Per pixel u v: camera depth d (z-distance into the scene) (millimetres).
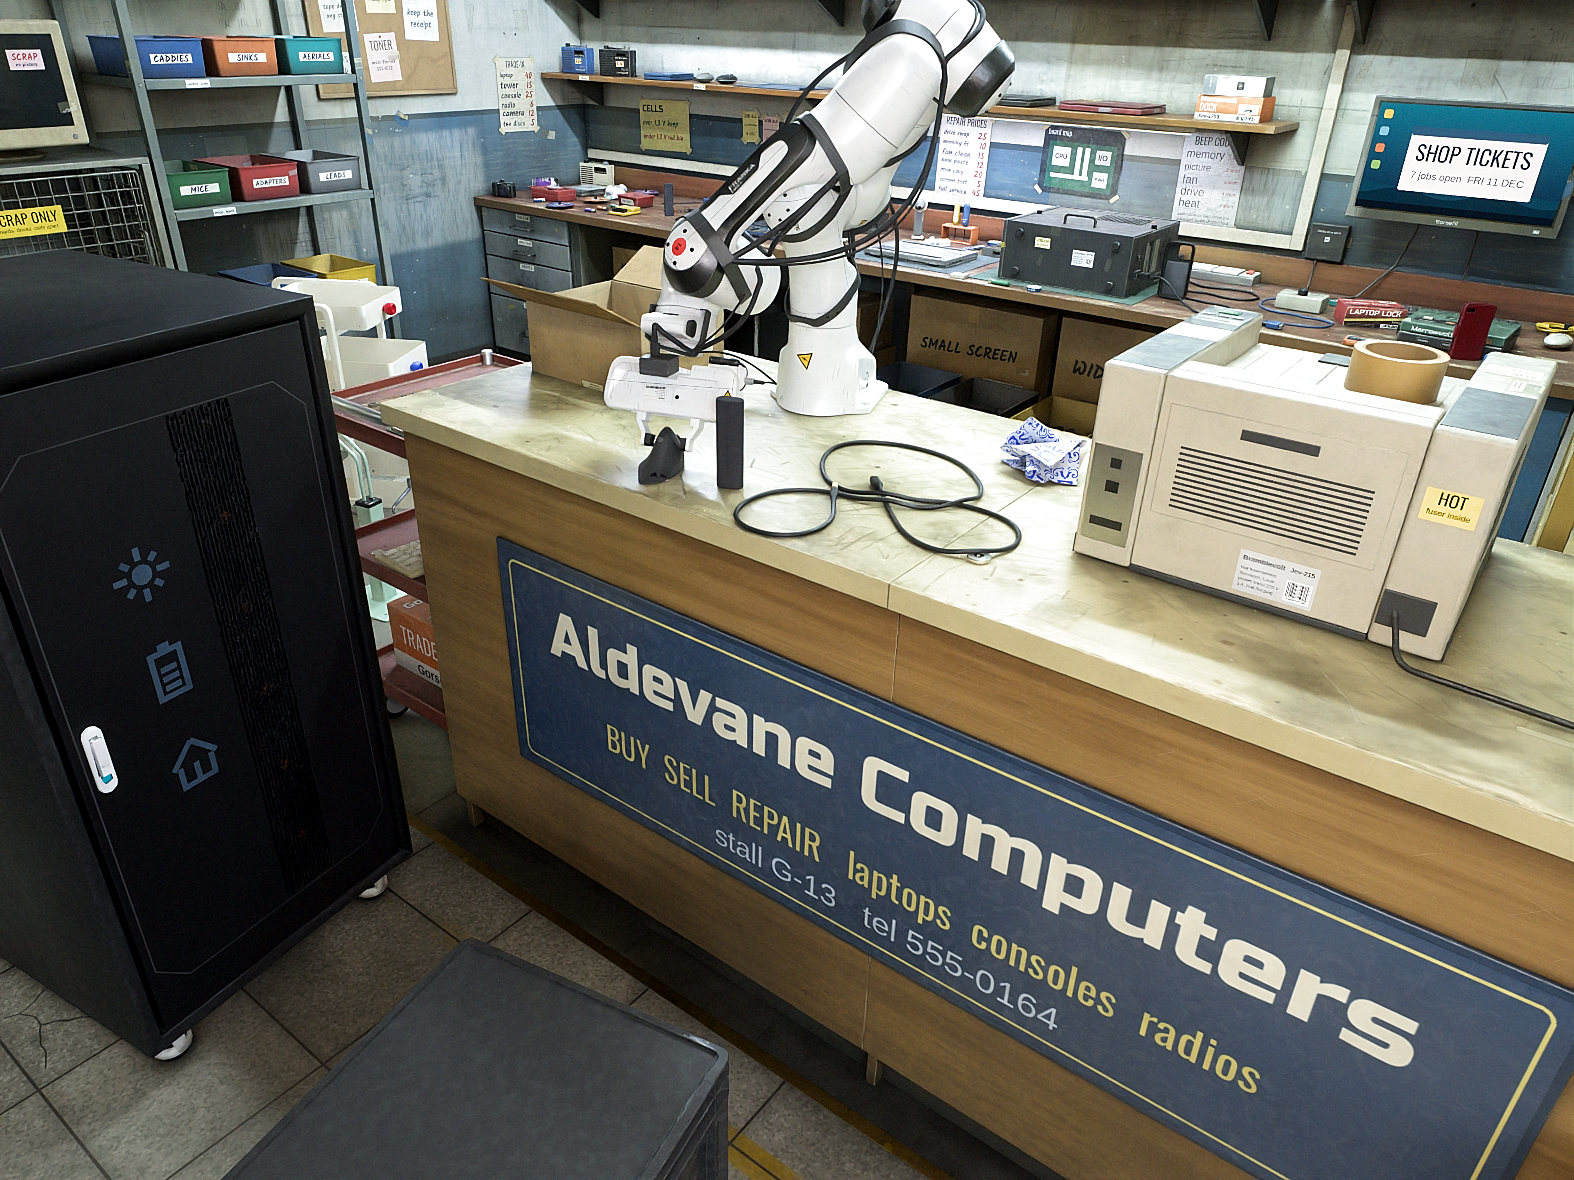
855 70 1333
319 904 1871
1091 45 3669
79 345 1311
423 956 1941
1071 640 1159
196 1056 1748
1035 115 3600
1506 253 3180
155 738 1512
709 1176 1333
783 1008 1841
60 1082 1700
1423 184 3090
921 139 1578
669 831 1769
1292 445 1131
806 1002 1725
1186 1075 1290
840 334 1741
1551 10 2925
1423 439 1058
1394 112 3069
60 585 1344
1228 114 3325
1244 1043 1222
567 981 1366
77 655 1385
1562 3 2906
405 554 2281
